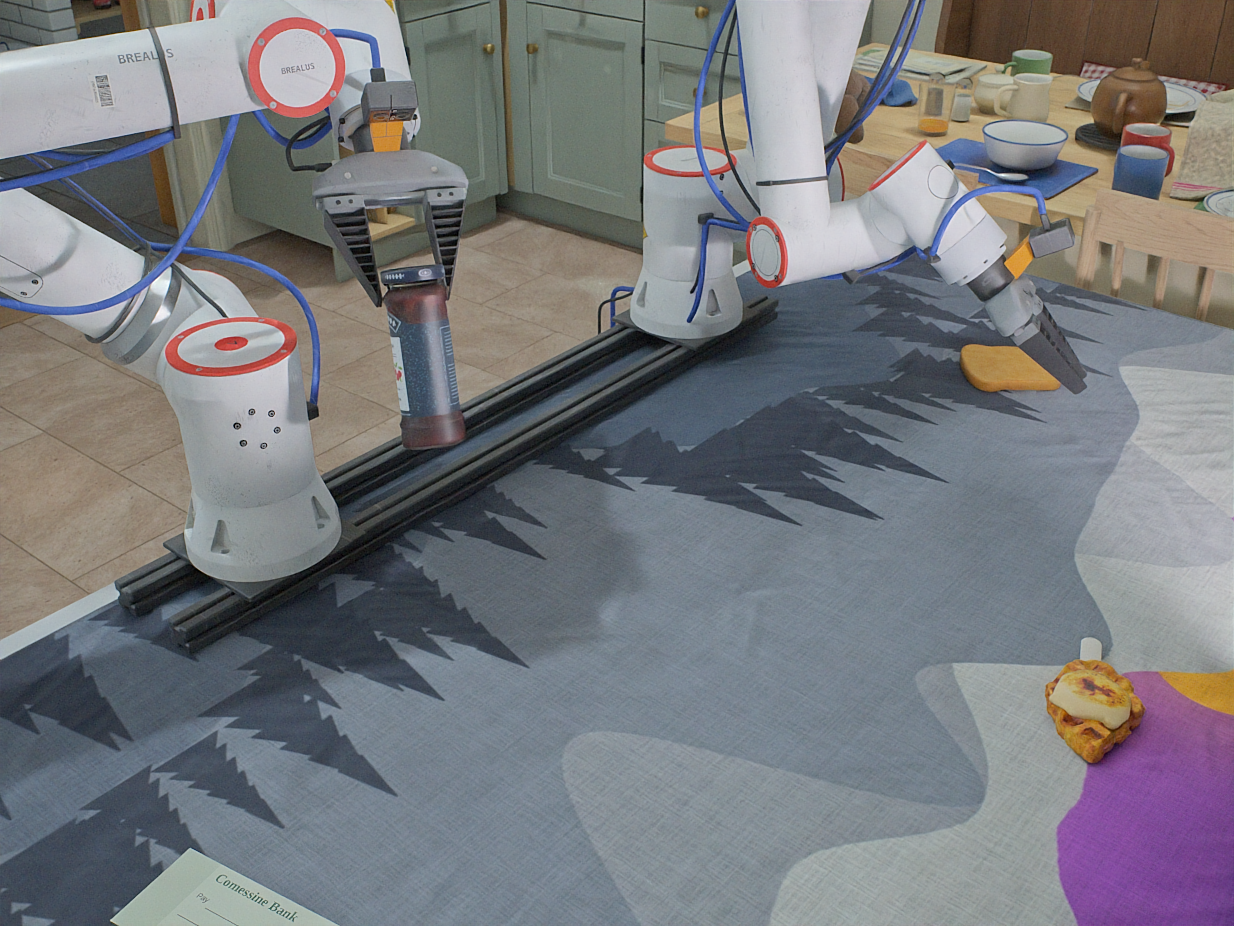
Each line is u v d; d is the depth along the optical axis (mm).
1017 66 2773
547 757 1070
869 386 1630
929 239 1375
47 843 991
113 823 1008
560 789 1039
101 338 1217
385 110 1083
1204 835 995
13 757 1070
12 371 3389
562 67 3933
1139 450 1494
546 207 4291
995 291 1386
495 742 1086
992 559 1310
